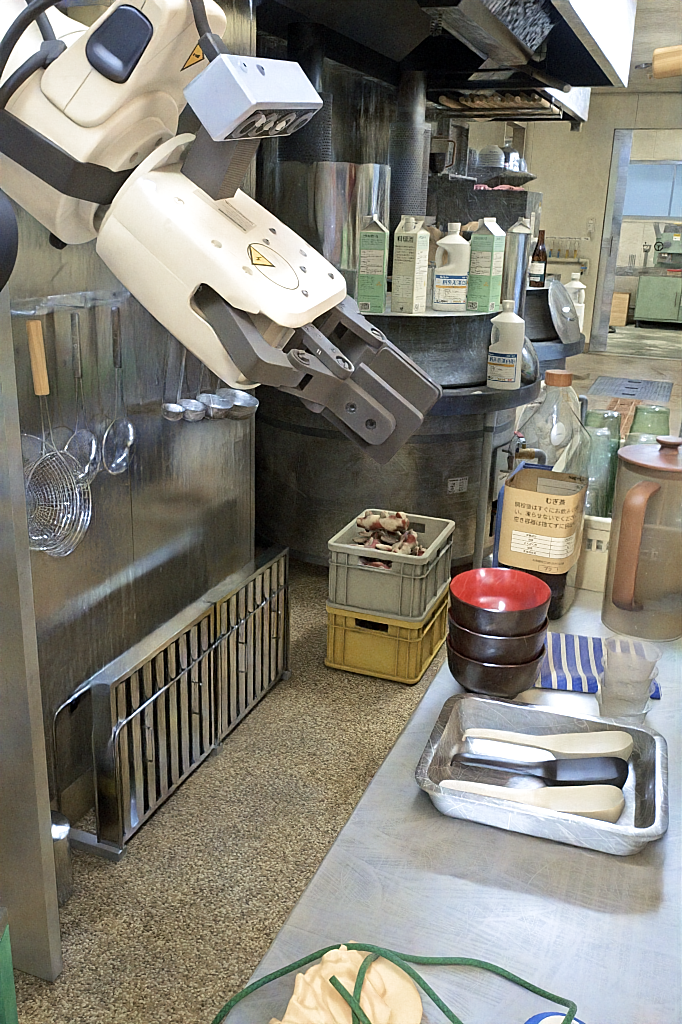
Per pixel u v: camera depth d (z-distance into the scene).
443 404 2.926
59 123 0.410
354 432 0.441
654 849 0.746
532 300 4.228
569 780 0.819
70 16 1.604
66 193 0.419
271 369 0.400
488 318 3.173
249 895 1.805
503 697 0.955
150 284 0.418
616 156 8.604
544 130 8.629
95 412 1.856
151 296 0.420
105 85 0.403
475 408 2.975
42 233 1.633
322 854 1.926
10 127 0.409
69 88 0.405
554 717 0.878
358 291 2.979
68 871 1.765
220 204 0.434
